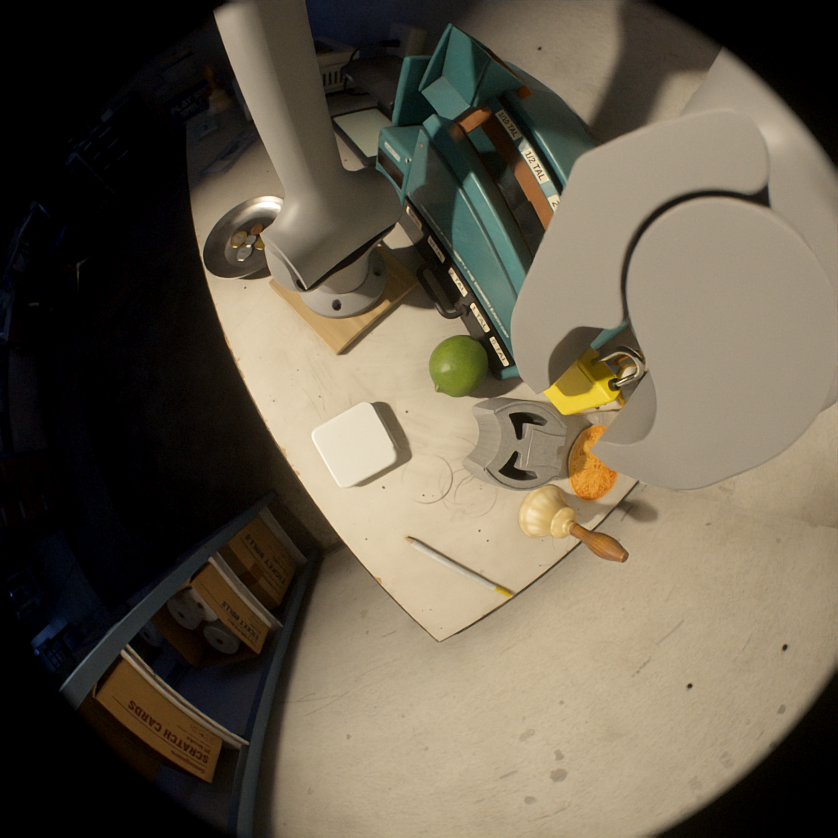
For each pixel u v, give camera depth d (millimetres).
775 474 157
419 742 180
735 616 118
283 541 847
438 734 188
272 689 301
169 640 309
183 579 311
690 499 321
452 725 198
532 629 308
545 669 233
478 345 275
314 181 117
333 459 277
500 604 351
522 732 157
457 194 178
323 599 651
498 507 343
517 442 284
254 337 265
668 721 75
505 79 88
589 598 303
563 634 272
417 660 339
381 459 290
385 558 309
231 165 224
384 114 267
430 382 318
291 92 50
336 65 164
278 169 101
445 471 324
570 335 76
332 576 771
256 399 269
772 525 153
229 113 188
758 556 146
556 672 221
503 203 183
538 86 109
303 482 285
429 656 340
